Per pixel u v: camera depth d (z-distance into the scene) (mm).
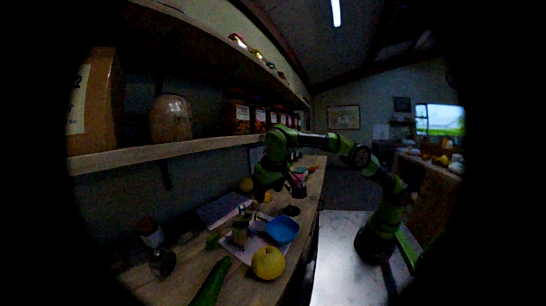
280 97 852
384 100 1993
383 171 196
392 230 166
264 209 447
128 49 118
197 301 69
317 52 1586
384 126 2098
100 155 61
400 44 950
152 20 91
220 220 362
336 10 672
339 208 1364
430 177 344
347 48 1438
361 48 1384
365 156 191
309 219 356
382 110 2078
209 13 380
